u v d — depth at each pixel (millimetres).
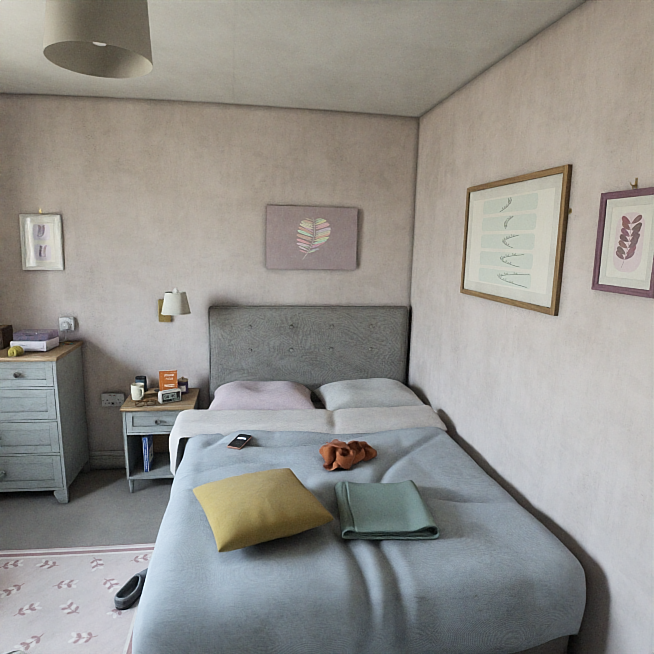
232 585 1353
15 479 2712
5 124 2779
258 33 1941
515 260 2035
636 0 1357
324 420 2577
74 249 2970
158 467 3037
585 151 1607
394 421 2594
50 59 1327
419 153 3197
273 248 3152
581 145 1626
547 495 1826
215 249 3118
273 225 3127
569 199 1696
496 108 2192
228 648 1273
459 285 2609
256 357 3192
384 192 3241
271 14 1771
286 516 1536
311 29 1895
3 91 2710
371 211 3249
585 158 1608
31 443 2693
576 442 1664
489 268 2259
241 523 1484
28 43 2029
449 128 2714
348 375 3331
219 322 3121
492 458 2252
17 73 2410
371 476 2022
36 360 2594
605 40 1493
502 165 2150
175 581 1358
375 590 1392
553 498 1788
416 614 1384
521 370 2013
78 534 2486
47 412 2671
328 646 1326
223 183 3055
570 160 1686
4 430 2654
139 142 2928
